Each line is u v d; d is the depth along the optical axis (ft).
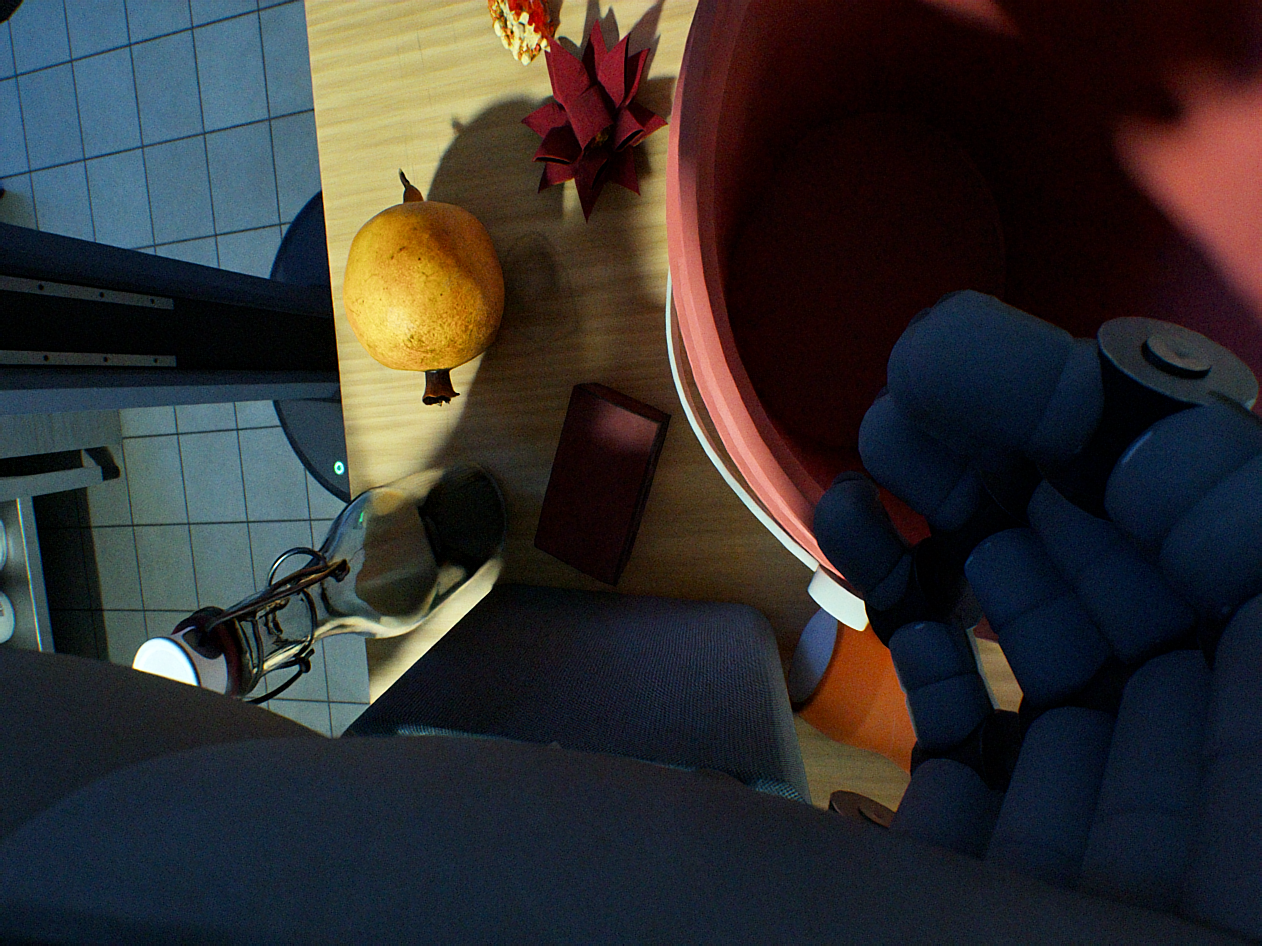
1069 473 0.192
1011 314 0.192
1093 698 0.242
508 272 1.125
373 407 1.221
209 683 0.548
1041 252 0.832
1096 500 0.187
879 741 0.915
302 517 4.781
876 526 0.329
